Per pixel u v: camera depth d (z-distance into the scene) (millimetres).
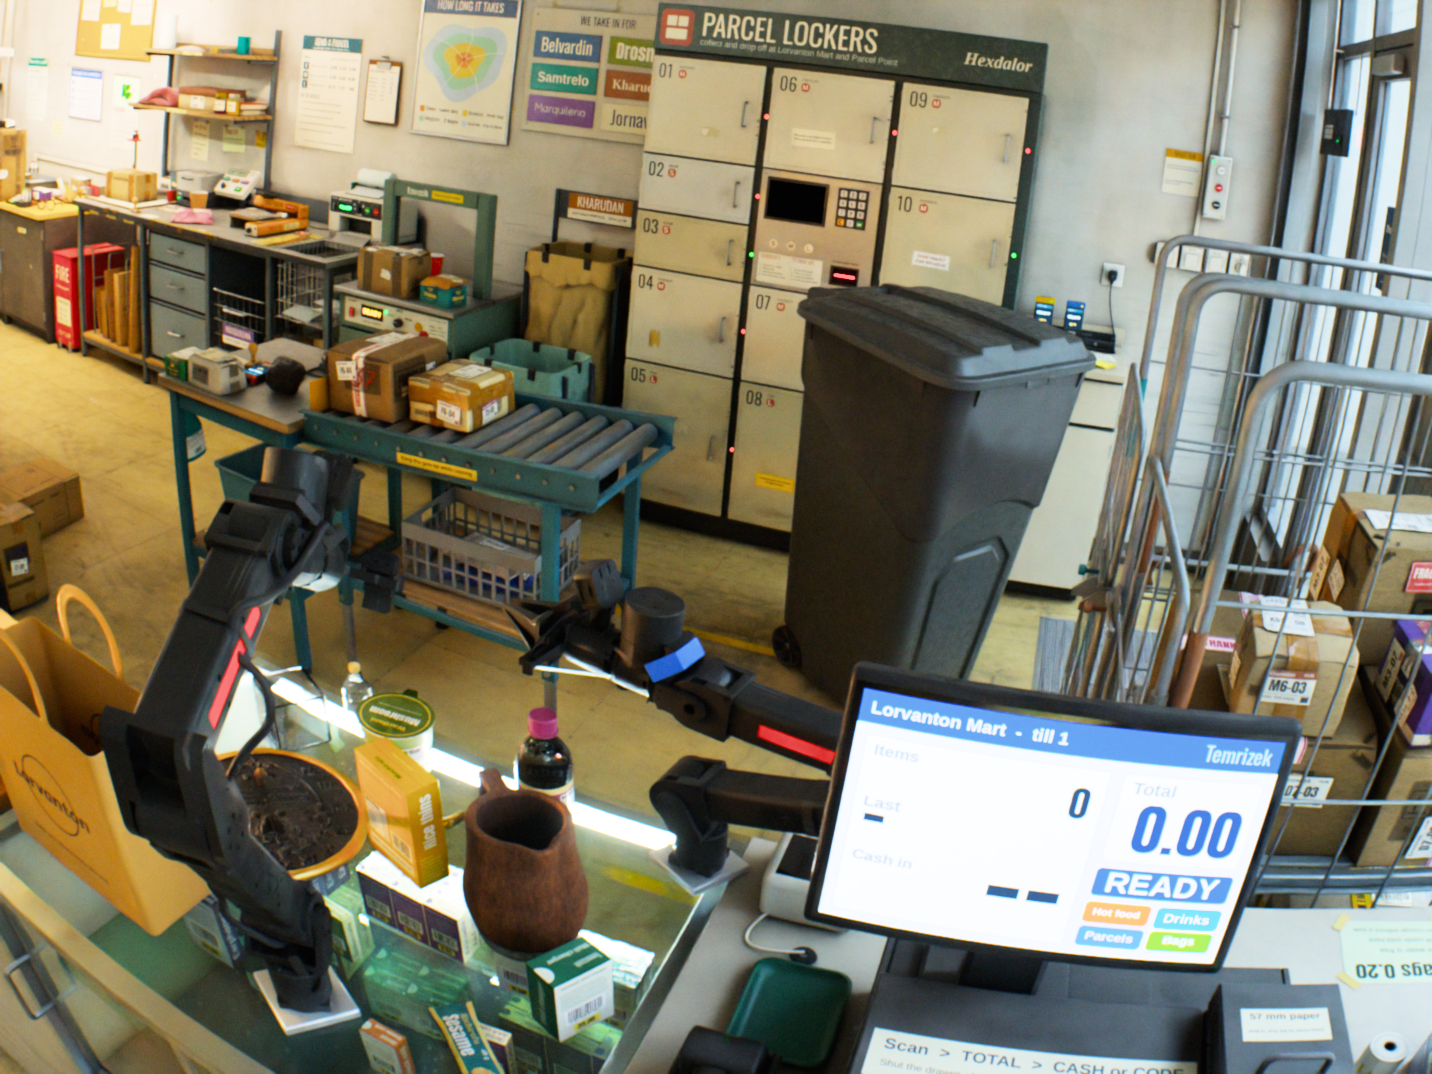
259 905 583
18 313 4575
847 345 2783
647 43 4365
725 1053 649
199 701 535
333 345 4392
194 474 3579
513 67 4519
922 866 680
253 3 4864
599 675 1000
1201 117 3920
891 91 3660
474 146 4611
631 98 4402
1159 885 644
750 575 3730
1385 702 1172
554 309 4159
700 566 3747
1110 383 3604
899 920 675
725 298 3861
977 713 694
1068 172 4054
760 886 1003
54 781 659
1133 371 2119
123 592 2590
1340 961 848
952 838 680
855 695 712
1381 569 1281
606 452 2455
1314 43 3744
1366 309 1513
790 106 3745
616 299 4131
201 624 594
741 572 3745
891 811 692
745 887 998
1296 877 1073
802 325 3808
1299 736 647
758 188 3820
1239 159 3900
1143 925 639
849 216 3726
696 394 3923
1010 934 657
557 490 2283
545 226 4564
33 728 653
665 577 3614
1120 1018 646
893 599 2722
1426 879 1033
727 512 3967
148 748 501
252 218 4316
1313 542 1566
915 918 673
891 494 2679
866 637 2799
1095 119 4013
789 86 3739
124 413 3963
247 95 4917
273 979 633
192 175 4626
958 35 3594
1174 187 3964
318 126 4809
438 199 4113
